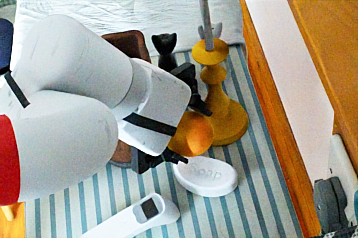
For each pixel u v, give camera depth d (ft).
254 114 3.245
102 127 1.957
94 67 2.118
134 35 2.870
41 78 2.066
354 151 1.816
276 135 6.517
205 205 2.953
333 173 2.011
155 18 3.770
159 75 2.480
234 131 3.138
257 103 3.298
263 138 3.148
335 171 1.978
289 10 4.956
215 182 2.919
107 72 2.175
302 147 5.643
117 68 2.219
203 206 2.951
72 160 1.867
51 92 2.054
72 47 2.034
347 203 1.912
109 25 3.783
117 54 2.245
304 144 5.521
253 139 3.150
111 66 2.189
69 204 3.051
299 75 5.108
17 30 3.854
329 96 1.966
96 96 2.206
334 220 1.928
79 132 1.878
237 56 3.510
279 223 2.849
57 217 3.014
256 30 6.816
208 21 2.673
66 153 1.840
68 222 2.990
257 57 6.689
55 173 1.825
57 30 2.062
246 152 3.107
